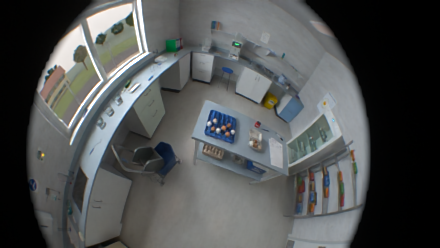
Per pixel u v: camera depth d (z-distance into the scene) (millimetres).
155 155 1236
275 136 975
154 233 1213
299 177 1329
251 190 1573
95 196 626
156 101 1444
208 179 1605
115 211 986
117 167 1524
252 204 1482
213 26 1260
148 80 1125
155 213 1338
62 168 358
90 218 505
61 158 342
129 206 1313
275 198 1524
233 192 1549
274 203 1486
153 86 1208
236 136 911
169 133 1858
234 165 1359
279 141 956
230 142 861
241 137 913
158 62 1384
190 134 1880
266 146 906
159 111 1653
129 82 1088
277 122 2300
